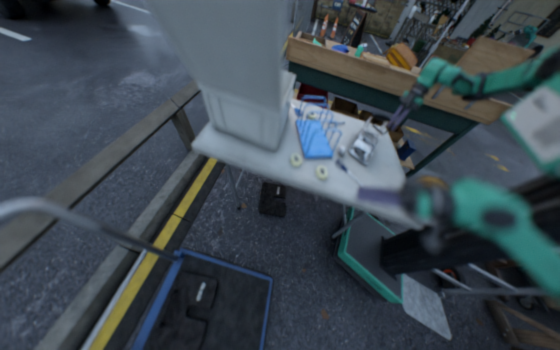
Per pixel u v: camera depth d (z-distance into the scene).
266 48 0.336
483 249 0.527
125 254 0.910
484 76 0.600
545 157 0.339
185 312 0.767
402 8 5.784
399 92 1.084
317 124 0.842
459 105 1.027
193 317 0.778
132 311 0.828
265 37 0.316
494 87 0.555
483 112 1.013
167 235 1.044
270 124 0.593
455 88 0.565
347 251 0.975
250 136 0.678
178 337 0.716
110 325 0.778
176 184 1.208
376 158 0.783
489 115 1.014
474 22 4.759
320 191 0.623
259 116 0.584
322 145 0.748
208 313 0.795
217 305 0.817
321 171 0.673
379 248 1.018
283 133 0.783
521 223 0.231
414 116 1.190
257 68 0.395
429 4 4.721
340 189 0.635
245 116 0.608
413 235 0.816
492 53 0.828
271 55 0.345
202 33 0.366
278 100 0.473
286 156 0.695
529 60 4.928
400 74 1.013
